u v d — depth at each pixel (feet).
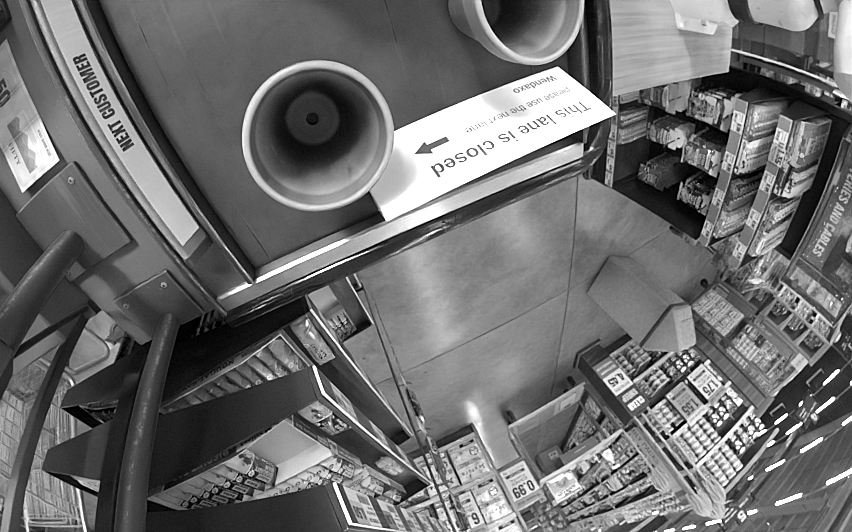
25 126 0.563
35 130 0.589
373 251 1.254
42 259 0.642
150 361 0.925
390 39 0.894
